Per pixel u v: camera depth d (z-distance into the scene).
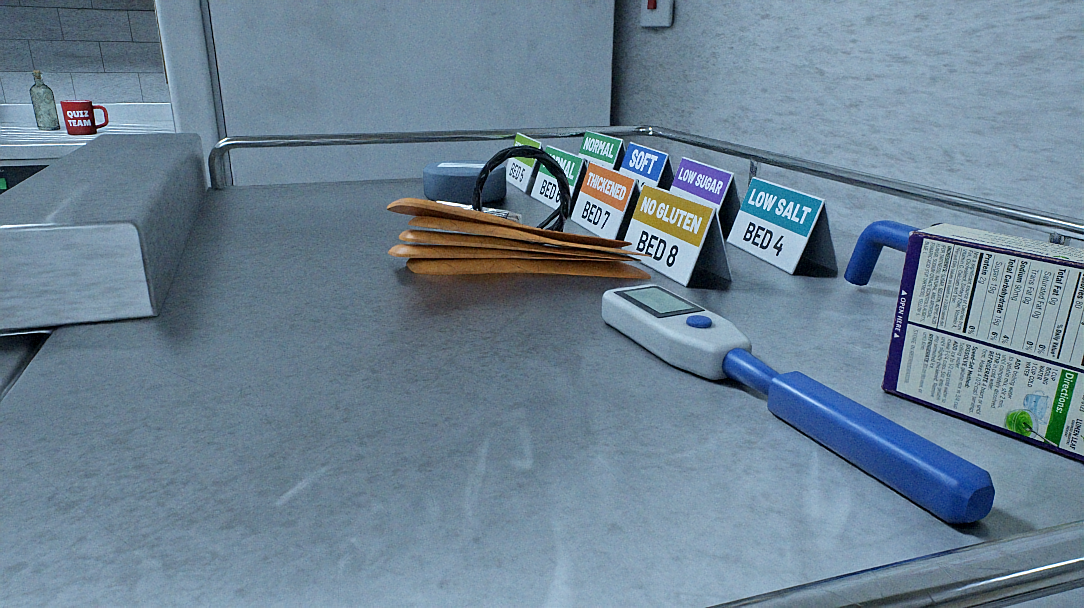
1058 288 0.278
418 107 1.110
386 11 1.056
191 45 0.995
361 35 1.056
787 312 0.437
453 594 0.214
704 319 0.365
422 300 0.452
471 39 1.104
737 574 0.223
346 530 0.241
